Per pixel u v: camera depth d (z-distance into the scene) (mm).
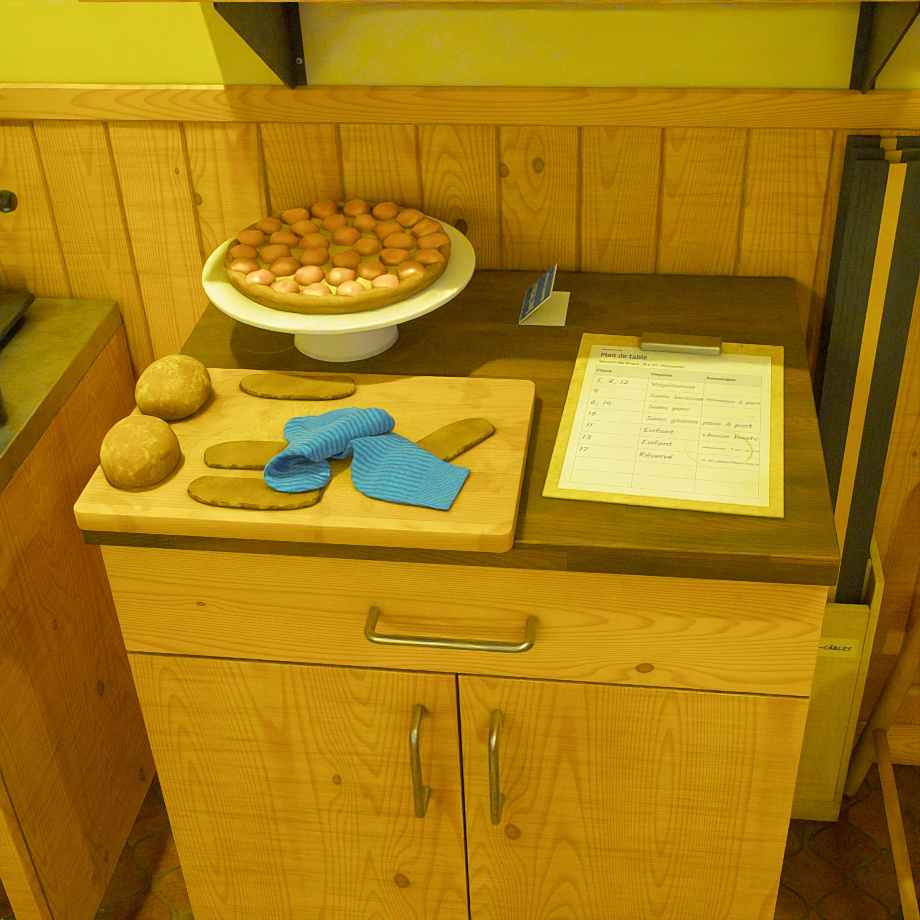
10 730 1497
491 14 1473
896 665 1804
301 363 1473
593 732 1359
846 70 1456
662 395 1379
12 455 1471
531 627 1263
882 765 1833
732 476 1254
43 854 1599
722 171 1539
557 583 1248
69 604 1641
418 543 1184
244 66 1547
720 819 1411
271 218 1514
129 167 1640
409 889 1556
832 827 1966
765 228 1573
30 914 1605
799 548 1168
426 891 1553
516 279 1623
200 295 1735
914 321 1618
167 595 1327
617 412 1355
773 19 1435
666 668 1293
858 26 1424
